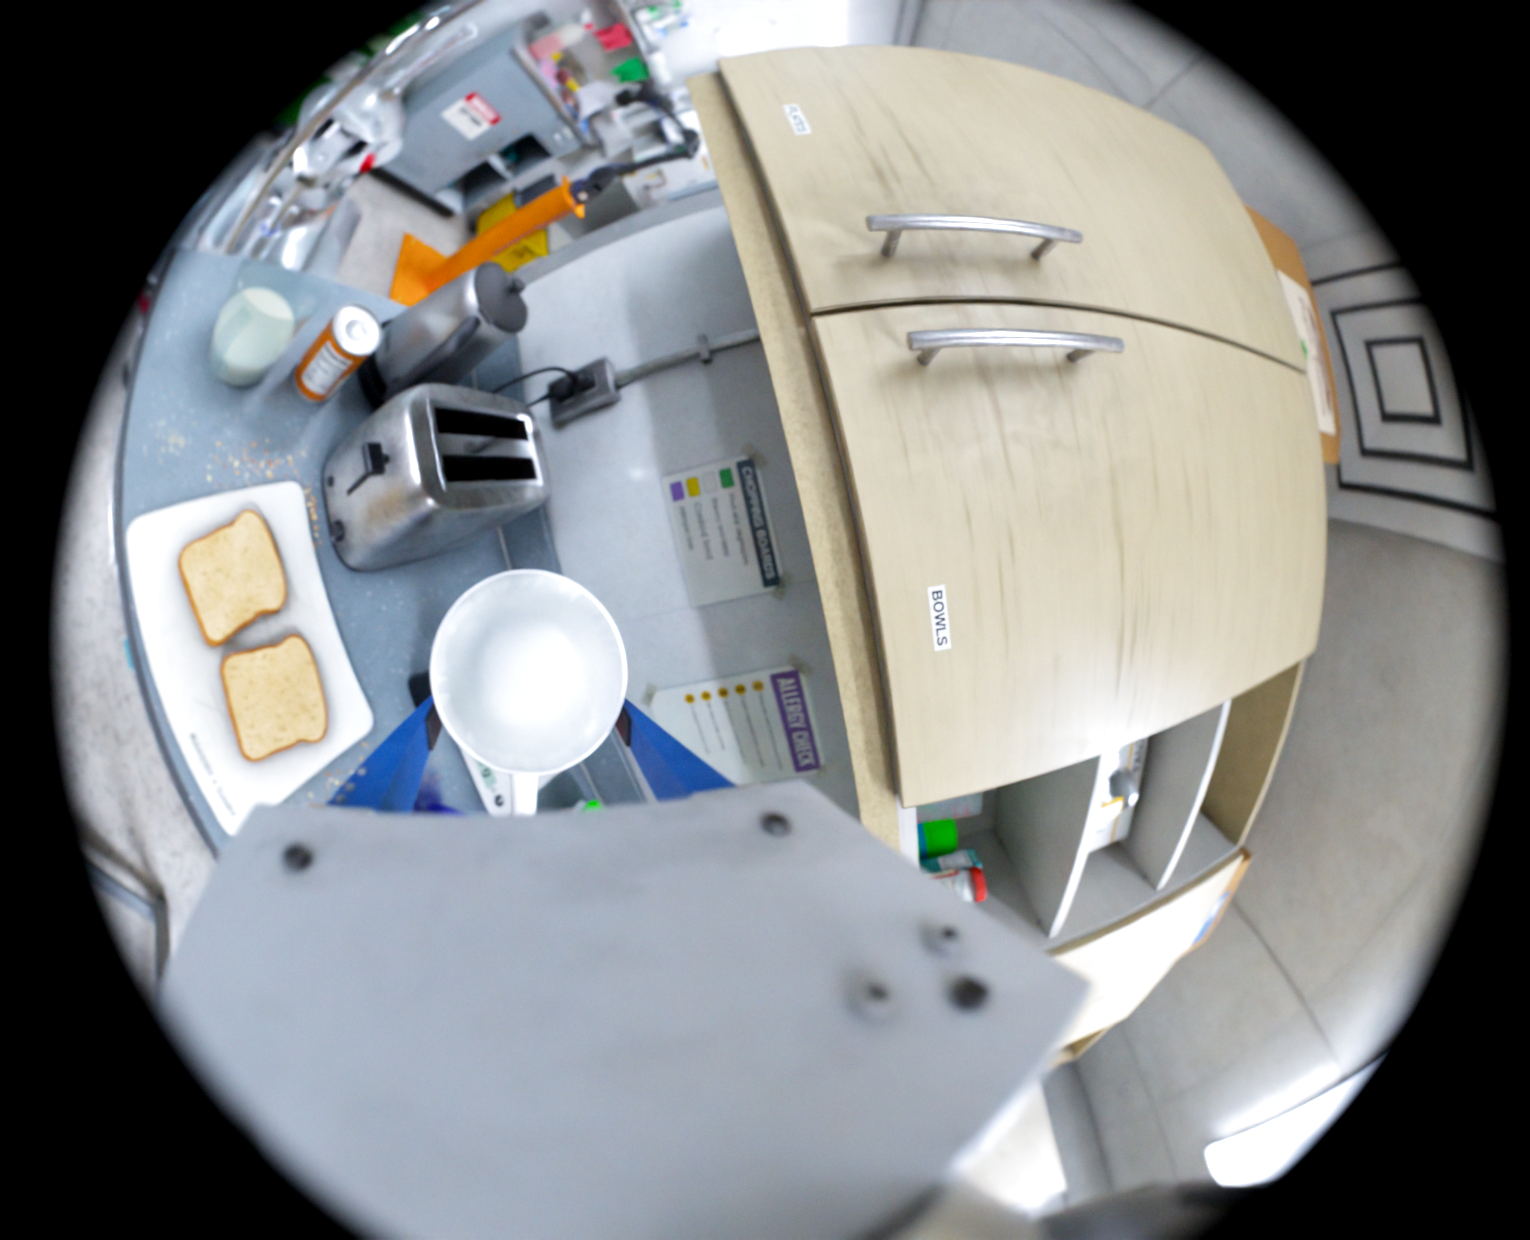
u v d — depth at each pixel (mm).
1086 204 149
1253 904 499
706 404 544
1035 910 505
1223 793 441
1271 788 540
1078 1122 820
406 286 813
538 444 454
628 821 73
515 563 610
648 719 164
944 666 290
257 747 148
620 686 168
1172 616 261
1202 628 261
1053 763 311
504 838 57
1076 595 266
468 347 324
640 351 519
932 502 256
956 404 233
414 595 404
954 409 234
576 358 522
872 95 130
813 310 220
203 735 93
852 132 154
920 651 288
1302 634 243
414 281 845
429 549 379
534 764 150
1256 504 214
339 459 237
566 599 180
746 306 490
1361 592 243
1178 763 406
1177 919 411
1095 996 495
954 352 221
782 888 63
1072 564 259
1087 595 265
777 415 545
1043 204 160
